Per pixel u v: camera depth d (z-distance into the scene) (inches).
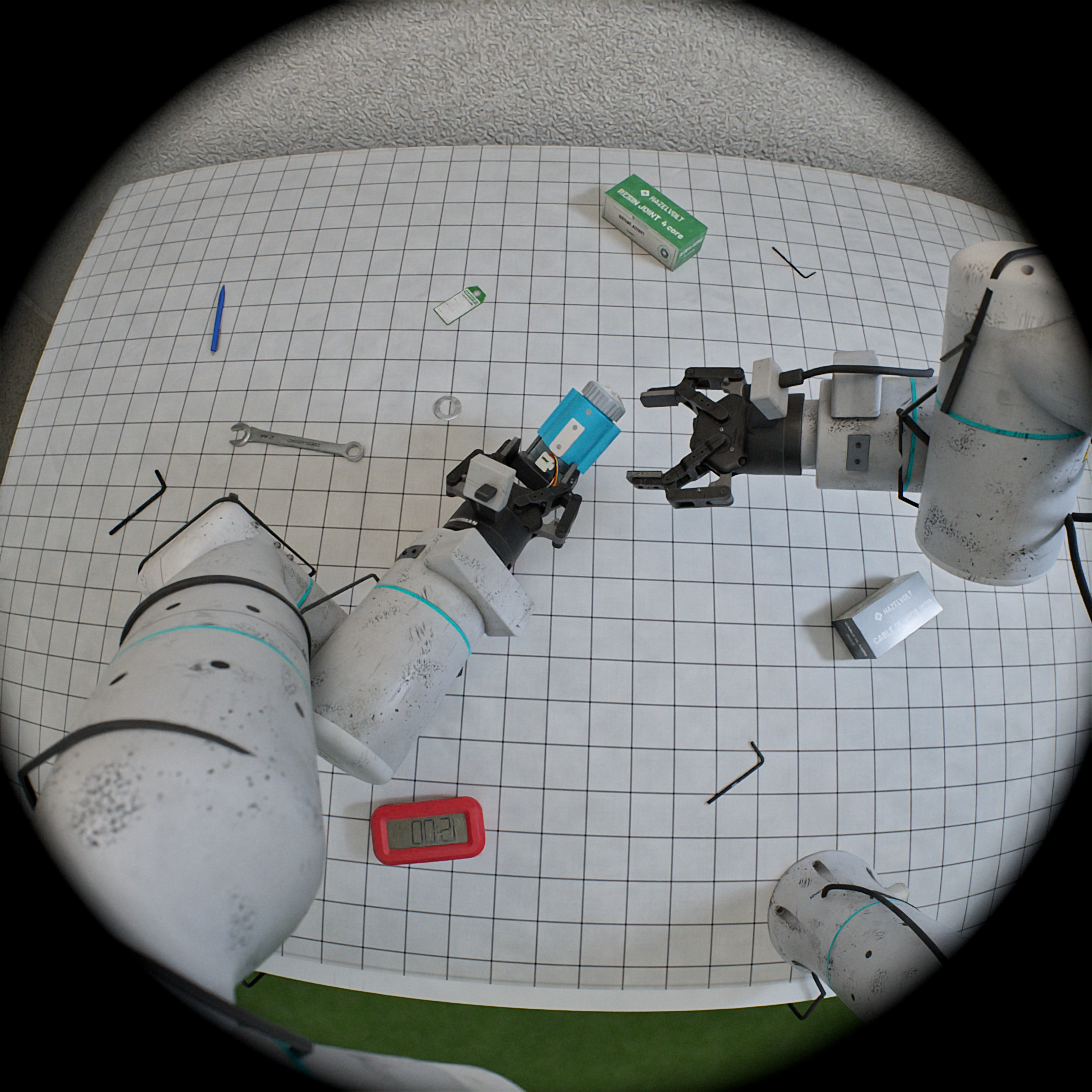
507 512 18.20
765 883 22.65
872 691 24.67
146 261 31.94
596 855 23.15
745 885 22.66
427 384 28.99
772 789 23.69
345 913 22.57
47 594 26.39
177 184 33.78
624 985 21.67
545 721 24.63
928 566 26.13
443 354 29.44
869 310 29.98
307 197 32.75
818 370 14.09
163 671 7.12
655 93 30.97
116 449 28.45
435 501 27.34
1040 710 24.10
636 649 25.37
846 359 15.86
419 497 27.40
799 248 31.12
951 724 24.15
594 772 24.05
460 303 30.21
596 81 30.47
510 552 18.01
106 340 30.42
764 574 26.17
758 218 31.72
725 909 22.42
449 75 30.35
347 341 29.78
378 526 27.05
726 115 31.97
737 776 23.88
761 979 21.53
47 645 25.68
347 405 28.76
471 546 15.15
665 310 29.97
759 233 31.41
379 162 33.38
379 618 14.33
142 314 30.79
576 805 23.71
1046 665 24.67
